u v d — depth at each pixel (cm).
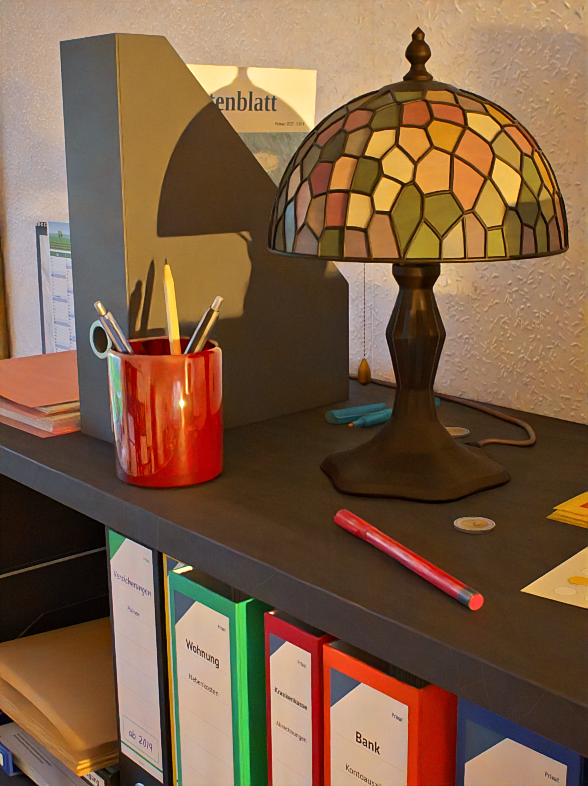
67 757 90.0
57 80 152.8
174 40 129.9
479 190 66.0
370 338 111.9
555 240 69.8
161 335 86.6
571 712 46.9
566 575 60.2
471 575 60.6
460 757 56.3
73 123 85.3
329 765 63.0
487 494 74.5
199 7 125.2
